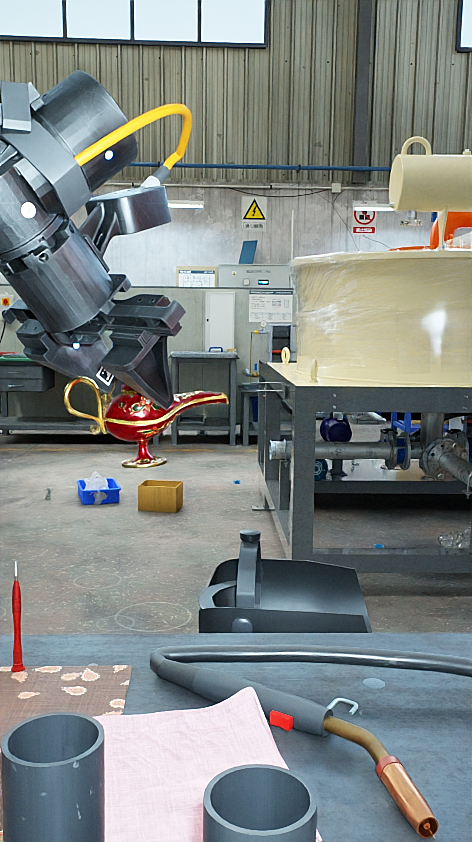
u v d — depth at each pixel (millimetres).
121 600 3201
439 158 3061
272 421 4623
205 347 7458
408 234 9112
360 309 3360
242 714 757
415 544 4039
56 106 460
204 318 7469
